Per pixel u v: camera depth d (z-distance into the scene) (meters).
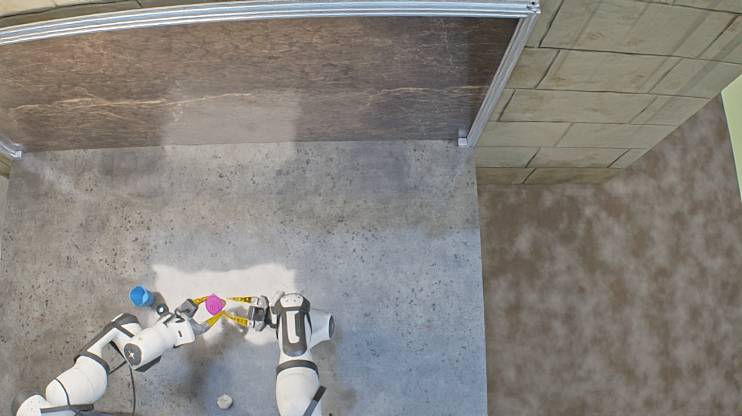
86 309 2.031
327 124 2.045
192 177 2.166
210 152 2.192
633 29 1.517
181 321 1.629
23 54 1.435
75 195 2.143
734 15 1.392
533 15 1.332
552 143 2.419
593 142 2.401
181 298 2.050
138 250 2.092
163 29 1.394
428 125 2.069
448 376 1.992
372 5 1.314
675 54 1.637
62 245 2.092
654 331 2.814
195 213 2.131
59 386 1.315
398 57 1.588
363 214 2.137
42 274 2.061
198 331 1.709
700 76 1.767
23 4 1.315
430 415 1.957
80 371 1.389
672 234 2.947
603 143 2.411
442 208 2.145
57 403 1.299
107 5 1.375
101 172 2.168
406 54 1.572
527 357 2.784
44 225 2.111
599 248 2.926
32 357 1.977
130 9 1.404
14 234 2.099
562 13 1.463
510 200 2.986
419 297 2.062
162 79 1.660
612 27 1.516
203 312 2.038
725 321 2.824
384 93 1.811
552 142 2.407
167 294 2.053
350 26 1.428
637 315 2.836
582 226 2.955
